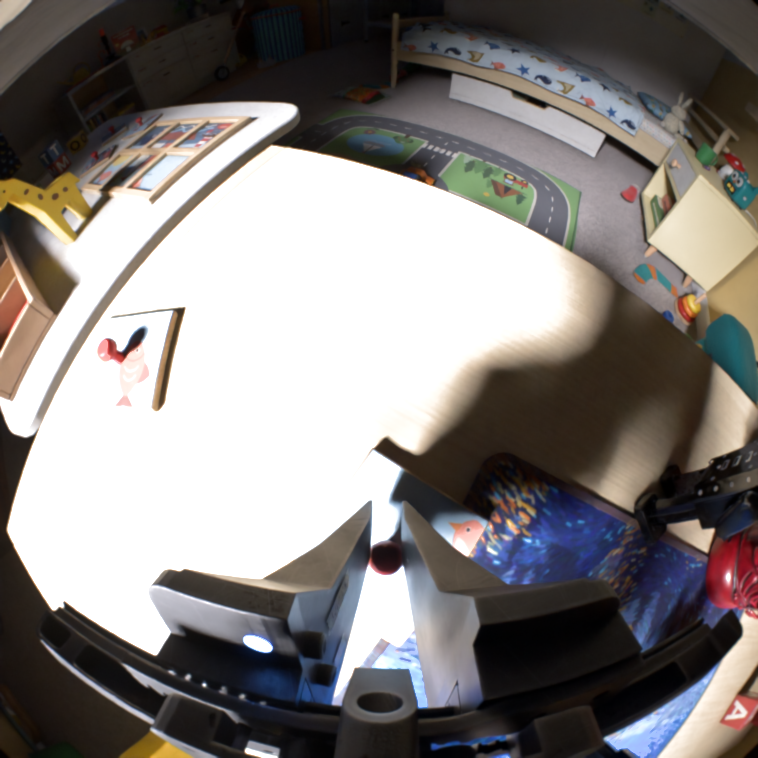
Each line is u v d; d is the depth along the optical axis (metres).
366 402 0.150
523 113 1.099
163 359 0.153
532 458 0.140
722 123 0.449
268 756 0.076
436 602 0.059
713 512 0.076
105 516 0.125
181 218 0.267
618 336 0.164
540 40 1.026
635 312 0.172
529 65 0.836
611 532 0.122
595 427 0.145
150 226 0.245
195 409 0.148
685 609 0.096
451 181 0.940
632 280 0.825
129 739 0.271
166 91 1.273
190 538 0.125
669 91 0.770
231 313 0.167
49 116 0.831
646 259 0.869
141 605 0.108
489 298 0.171
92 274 0.228
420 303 0.169
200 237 0.190
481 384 0.153
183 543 0.124
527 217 0.888
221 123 0.315
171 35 0.980
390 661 0.104
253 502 0.133
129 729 0.295
